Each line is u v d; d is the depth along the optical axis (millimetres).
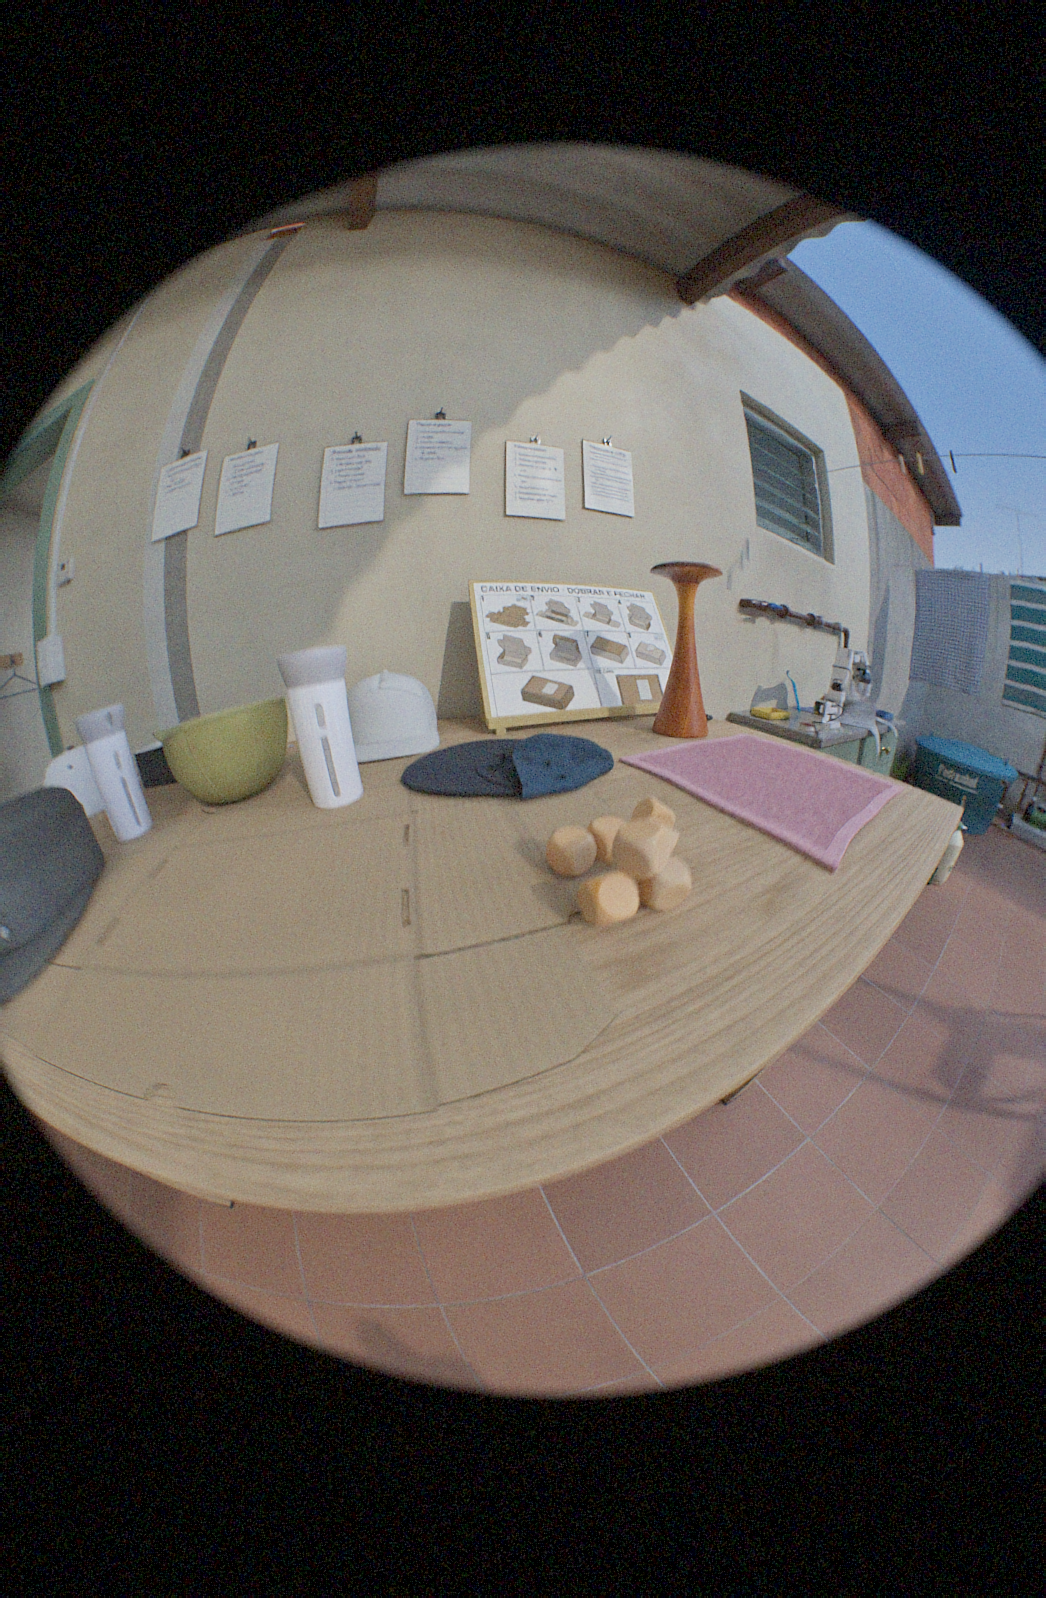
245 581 463
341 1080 83
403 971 142
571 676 642
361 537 535
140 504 249
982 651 921
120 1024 52
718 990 132
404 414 451
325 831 266
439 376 431
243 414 288
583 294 383
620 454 645
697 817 294
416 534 577
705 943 161
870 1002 701
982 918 790
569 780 335
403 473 513
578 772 347
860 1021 654
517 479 597
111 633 322
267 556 466
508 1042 112
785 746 483
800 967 135
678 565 441
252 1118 54
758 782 353
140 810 223
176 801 313
